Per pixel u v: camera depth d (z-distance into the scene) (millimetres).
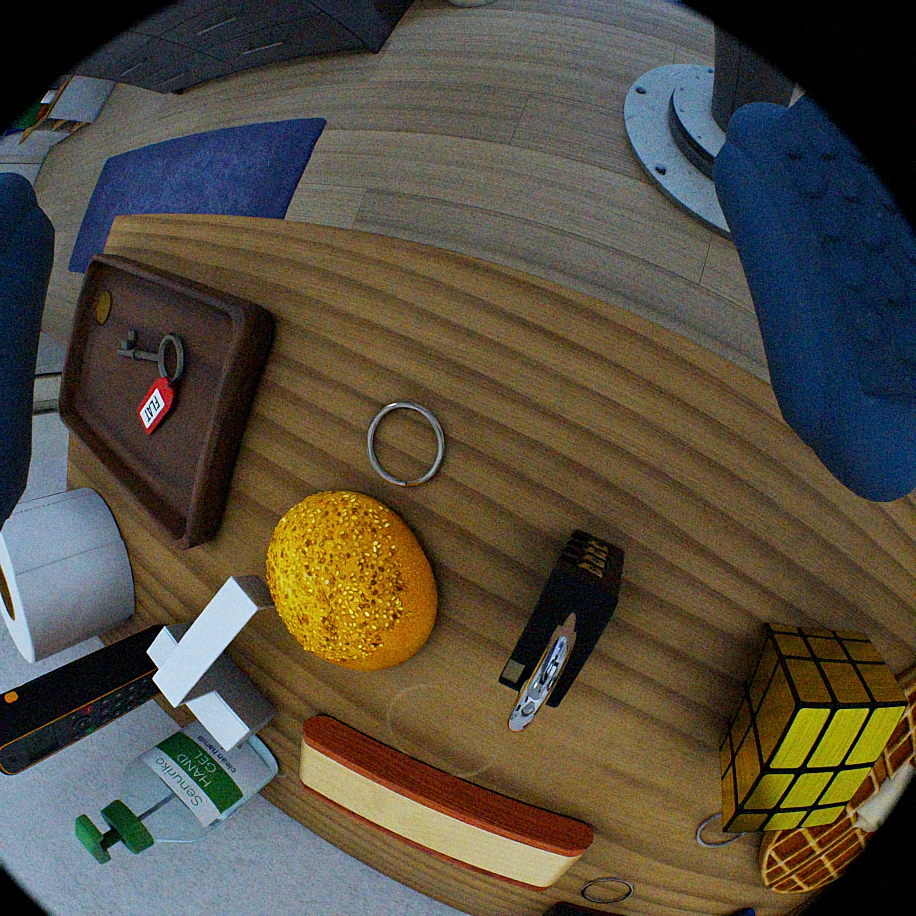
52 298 1805
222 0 478
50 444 1536
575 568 129
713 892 159
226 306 182
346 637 173
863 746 77
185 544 220
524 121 818
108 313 249
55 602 229
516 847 178
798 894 128
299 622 182
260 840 256
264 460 218
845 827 108
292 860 250
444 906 245
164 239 227
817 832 118
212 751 236
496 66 792
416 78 879
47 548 232
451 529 186
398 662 187
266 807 286
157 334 230
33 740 168
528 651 129
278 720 254
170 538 225
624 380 150
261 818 275
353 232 179
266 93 1060
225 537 239
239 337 183
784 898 134
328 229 183
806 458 125
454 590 190
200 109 1183
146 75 905
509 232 906
